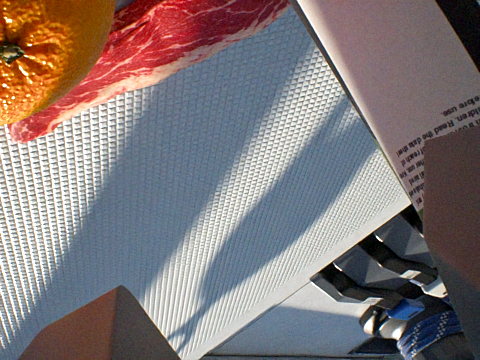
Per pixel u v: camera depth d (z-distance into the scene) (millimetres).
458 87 131
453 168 71
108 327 76
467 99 131
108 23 180
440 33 135
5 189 317
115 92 283
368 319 922
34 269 383
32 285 396
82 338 77
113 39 258
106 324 77
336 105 386
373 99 135
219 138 361
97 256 402
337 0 143
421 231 588
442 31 135
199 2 263
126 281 444
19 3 153
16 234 349
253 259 506
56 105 274
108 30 183
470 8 138
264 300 589
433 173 72
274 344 864
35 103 177
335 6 144
